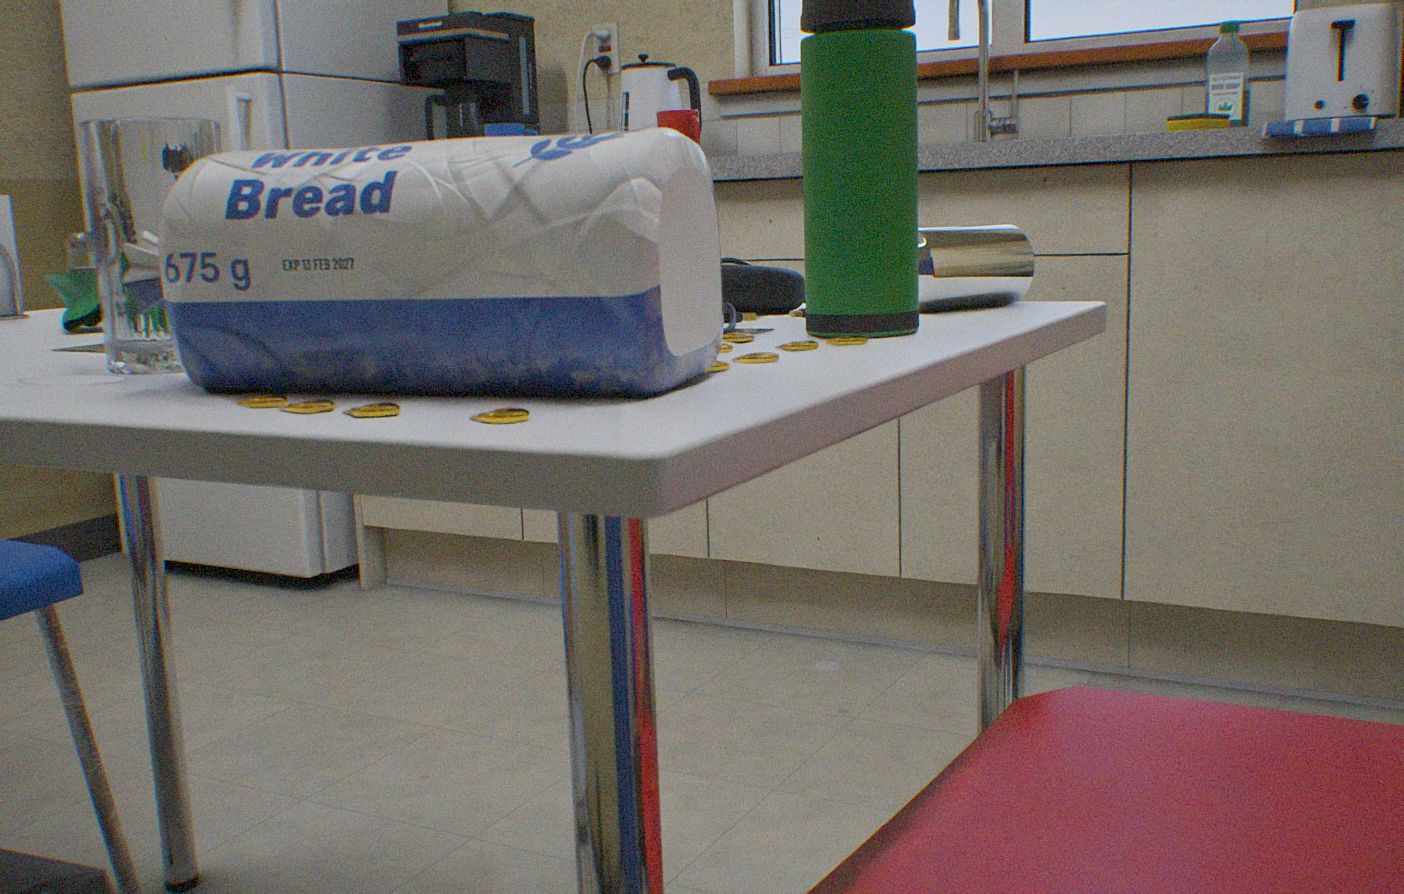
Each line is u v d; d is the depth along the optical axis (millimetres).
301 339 686
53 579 1575
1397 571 2095
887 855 814
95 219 822
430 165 656
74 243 1326
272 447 586
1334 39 2195
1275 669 2269
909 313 903
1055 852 813
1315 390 2105
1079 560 2327
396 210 653
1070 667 2433
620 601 584
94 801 1653
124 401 706
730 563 2729
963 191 2310
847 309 893
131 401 705
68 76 3163
